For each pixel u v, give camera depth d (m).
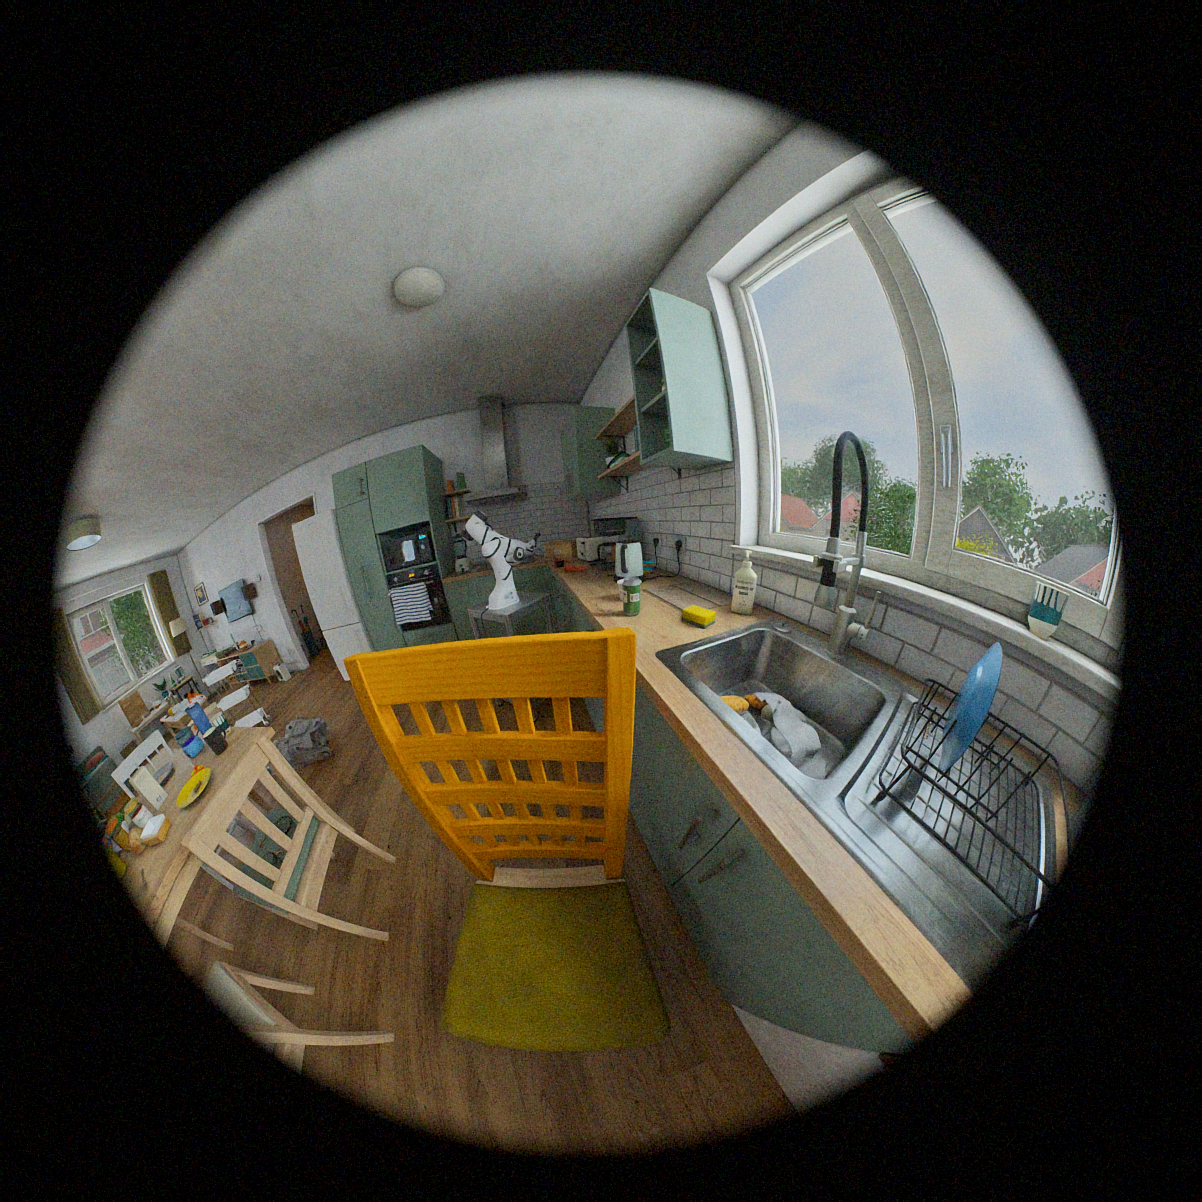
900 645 0.301
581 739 0.333
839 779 0.183
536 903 0.333
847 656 0.412
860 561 0.334
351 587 1.718
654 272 0.518
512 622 1.273
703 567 1.070
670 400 0.597
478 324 0.817
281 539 2.012
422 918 0.387
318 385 0.653
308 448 1.234
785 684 0.555
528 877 0.415
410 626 2.017
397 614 1.859
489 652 0.314
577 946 0.234
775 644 0.590
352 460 1.680
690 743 0.339
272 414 0.554
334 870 0.408
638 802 0.715
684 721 0.361
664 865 0.525
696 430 0.655
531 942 0.237
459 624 2.169
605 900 0.340
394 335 0.641
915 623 0.261
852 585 0.365
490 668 0.319
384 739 0.297
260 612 1.655
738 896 0.208
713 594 0.941
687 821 0.387
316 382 0.617
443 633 2.149
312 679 1.941
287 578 2.191
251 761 0.211
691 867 0.367
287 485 1.398
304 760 0.841
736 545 0.846
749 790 0.224
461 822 0.371
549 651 0.309
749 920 0.168
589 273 0.548
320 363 0.503
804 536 0.650
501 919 0.283
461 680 0.320
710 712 0.369
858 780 0.171
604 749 0.329
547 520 2.630
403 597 1.858
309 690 1.724
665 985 0.221
